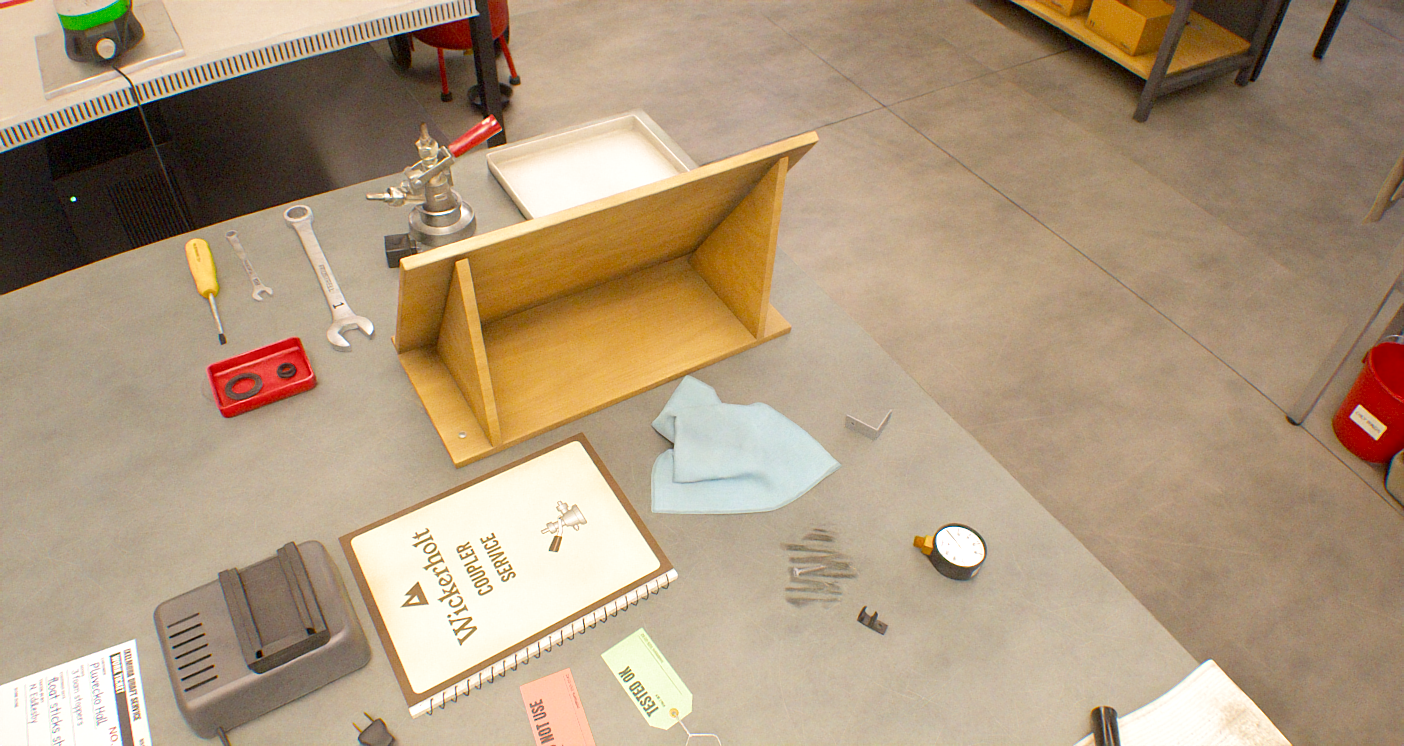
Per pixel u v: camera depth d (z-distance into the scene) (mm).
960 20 3871
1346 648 1909
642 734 828
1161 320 2619
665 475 1025
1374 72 3840
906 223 2885
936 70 3566
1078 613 931
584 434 1063
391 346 1148
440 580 916
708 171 938
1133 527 2120
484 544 946
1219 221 2967
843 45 3675
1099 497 2176
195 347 1132
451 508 975
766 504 1002
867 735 836
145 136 2101
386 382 1106
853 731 838
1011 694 869
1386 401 2155
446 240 1277
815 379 1140
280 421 1058
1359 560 2071
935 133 3253
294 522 965
